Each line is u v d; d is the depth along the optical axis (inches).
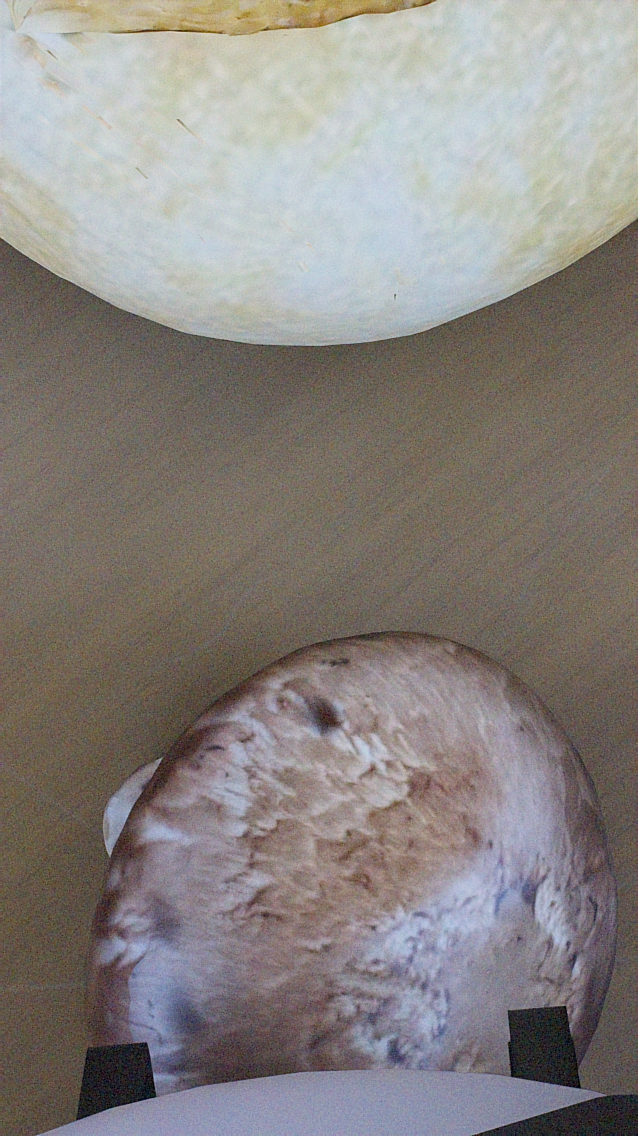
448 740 8.25
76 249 8.42
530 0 8.04
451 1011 8.09
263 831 8.01
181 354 9.58
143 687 9.34
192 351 9.59
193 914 7.92
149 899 7.97
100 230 8.26
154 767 8.96
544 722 8.58
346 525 9.61
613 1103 6.02
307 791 8.07
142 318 9.56
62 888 9.16
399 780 8.13
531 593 9.73
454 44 7.99
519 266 8.63
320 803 8.06
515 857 8.21
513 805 8.25
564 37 8.12
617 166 8.48
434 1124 5.96
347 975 7.93
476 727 8.32
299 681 8.26
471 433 9.78
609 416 9.92
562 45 8.13
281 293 8.39
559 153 8.30
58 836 9.19
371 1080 6.19
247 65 7.91
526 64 8.09
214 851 7.98
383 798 8.09
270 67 7.92
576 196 8.45
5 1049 9.03
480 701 8.39
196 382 9.57
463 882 8.09
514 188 8.29
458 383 9.80
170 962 7.90
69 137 8.07
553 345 9.91
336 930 7.93
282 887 7.95
